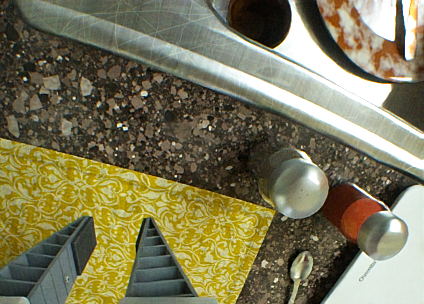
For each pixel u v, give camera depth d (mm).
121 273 260
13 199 207
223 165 226
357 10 299
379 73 330
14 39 154
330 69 338
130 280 104
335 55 330
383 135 231
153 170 218
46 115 183
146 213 235
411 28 305
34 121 183
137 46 169
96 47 166
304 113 210
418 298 326
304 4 294
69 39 161
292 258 286
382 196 265
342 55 331
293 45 317
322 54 327
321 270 300
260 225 259
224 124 209
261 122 213
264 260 281
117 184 218
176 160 217
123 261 254
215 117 205
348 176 249
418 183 264
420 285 315
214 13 168
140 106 192
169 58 176
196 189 232
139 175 217
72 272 127
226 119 207
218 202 241
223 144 217
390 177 256
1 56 157
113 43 165
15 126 182
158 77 184
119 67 176
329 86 204
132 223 237
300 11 298
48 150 194
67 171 205
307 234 274
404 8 302
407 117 386
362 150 234
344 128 221
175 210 238
